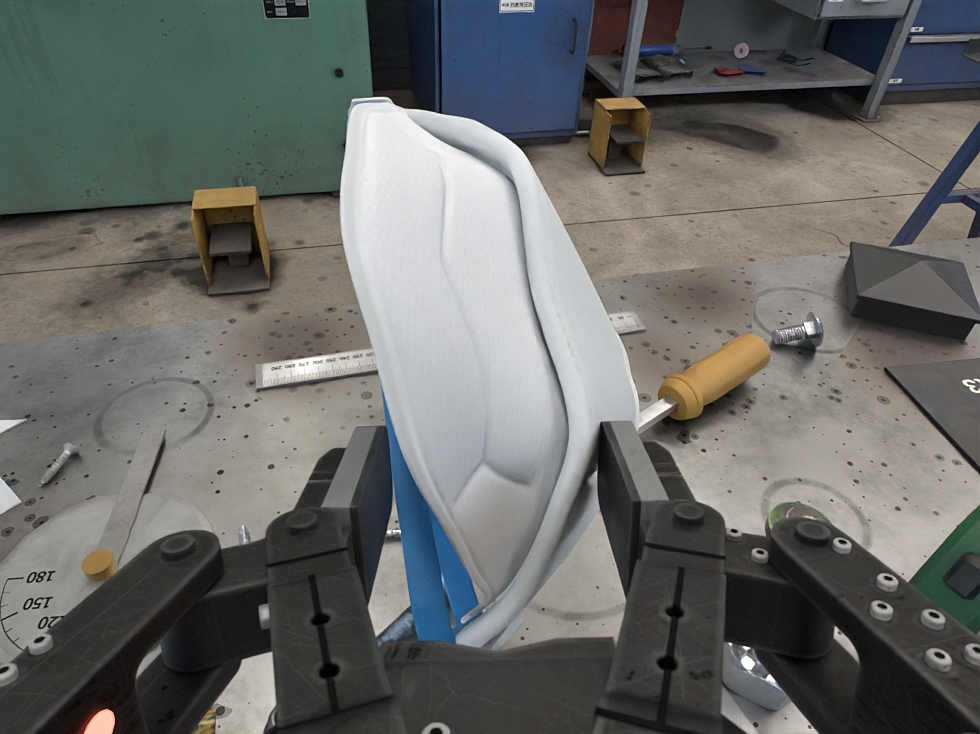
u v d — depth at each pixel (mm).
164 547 105
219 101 2239
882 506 443
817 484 455
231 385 503
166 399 489
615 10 3489
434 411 124
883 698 87
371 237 123
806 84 3265
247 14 2098
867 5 3029
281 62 2209
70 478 431
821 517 401
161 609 95
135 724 91
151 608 94
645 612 85
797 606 106
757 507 437
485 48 2651
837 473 463
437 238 135
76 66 2074
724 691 343
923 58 3465
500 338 140
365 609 86
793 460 470
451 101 2753
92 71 2093
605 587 388
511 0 2561
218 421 475
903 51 3410
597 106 2775
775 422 498
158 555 106
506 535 147
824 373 544
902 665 84
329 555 105
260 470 443
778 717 337
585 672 83
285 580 99
